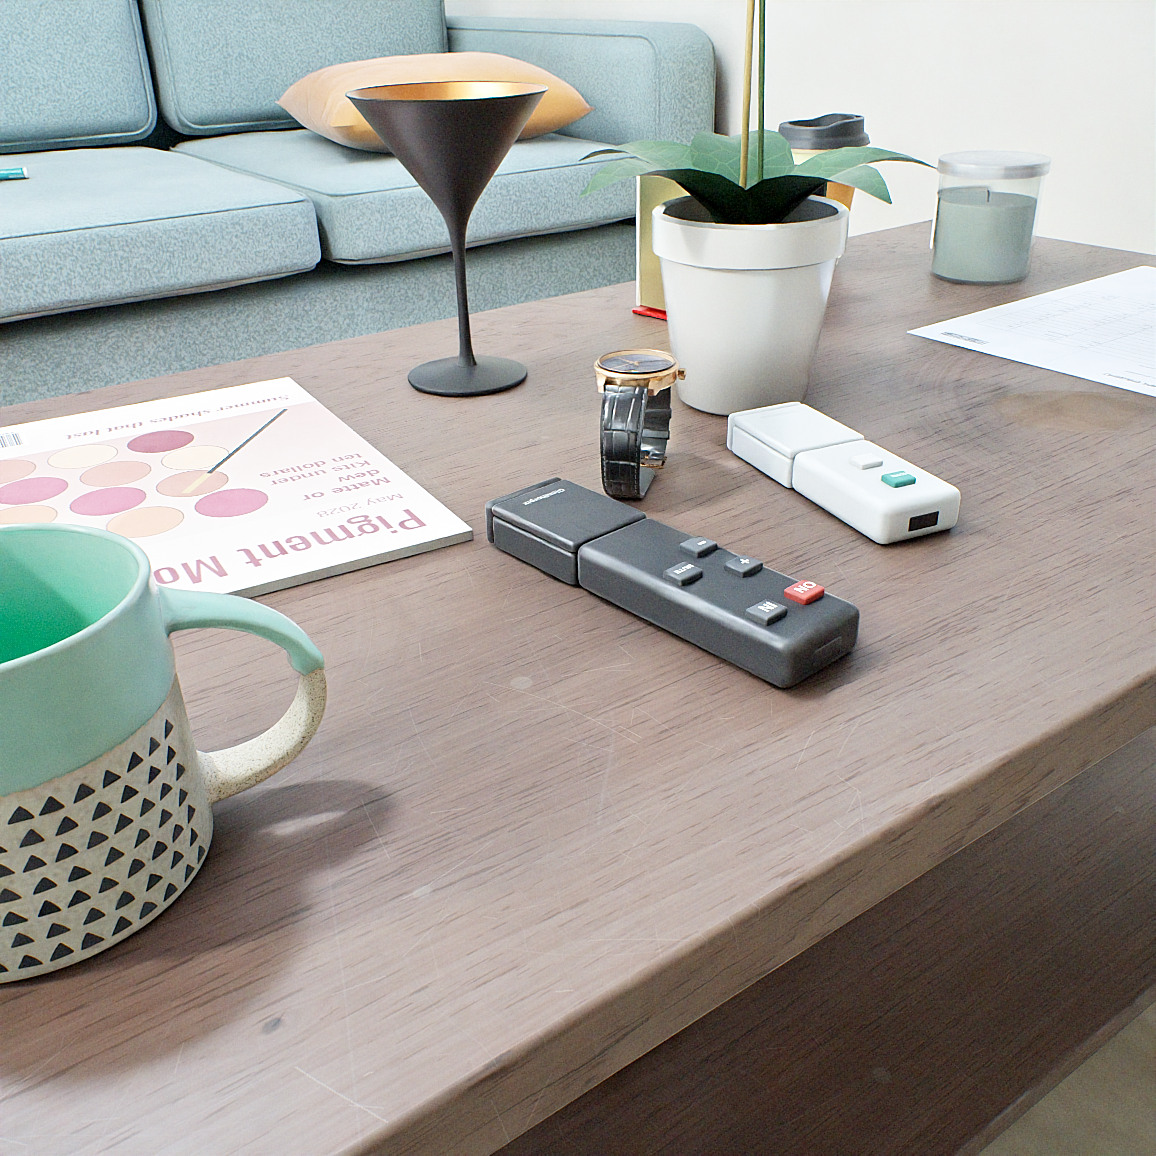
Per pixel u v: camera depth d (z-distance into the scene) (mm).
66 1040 289
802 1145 603
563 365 771
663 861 340
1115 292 898
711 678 427
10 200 1547
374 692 424
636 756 386
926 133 1679
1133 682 420
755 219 636
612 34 1914
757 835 349
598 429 662
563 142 1857
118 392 741
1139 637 446
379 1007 295
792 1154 598
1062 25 1476
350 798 370
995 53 1559
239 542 528
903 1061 647
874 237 1105
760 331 639
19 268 1388
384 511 555
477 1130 282
